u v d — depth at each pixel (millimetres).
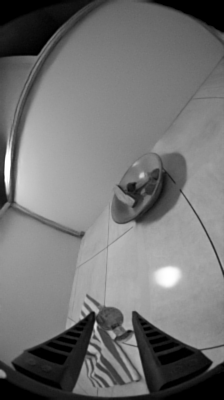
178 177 237
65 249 686
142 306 159
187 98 256
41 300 398
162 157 329
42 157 460
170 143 312
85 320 67
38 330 263
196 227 153
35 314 324
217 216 124
